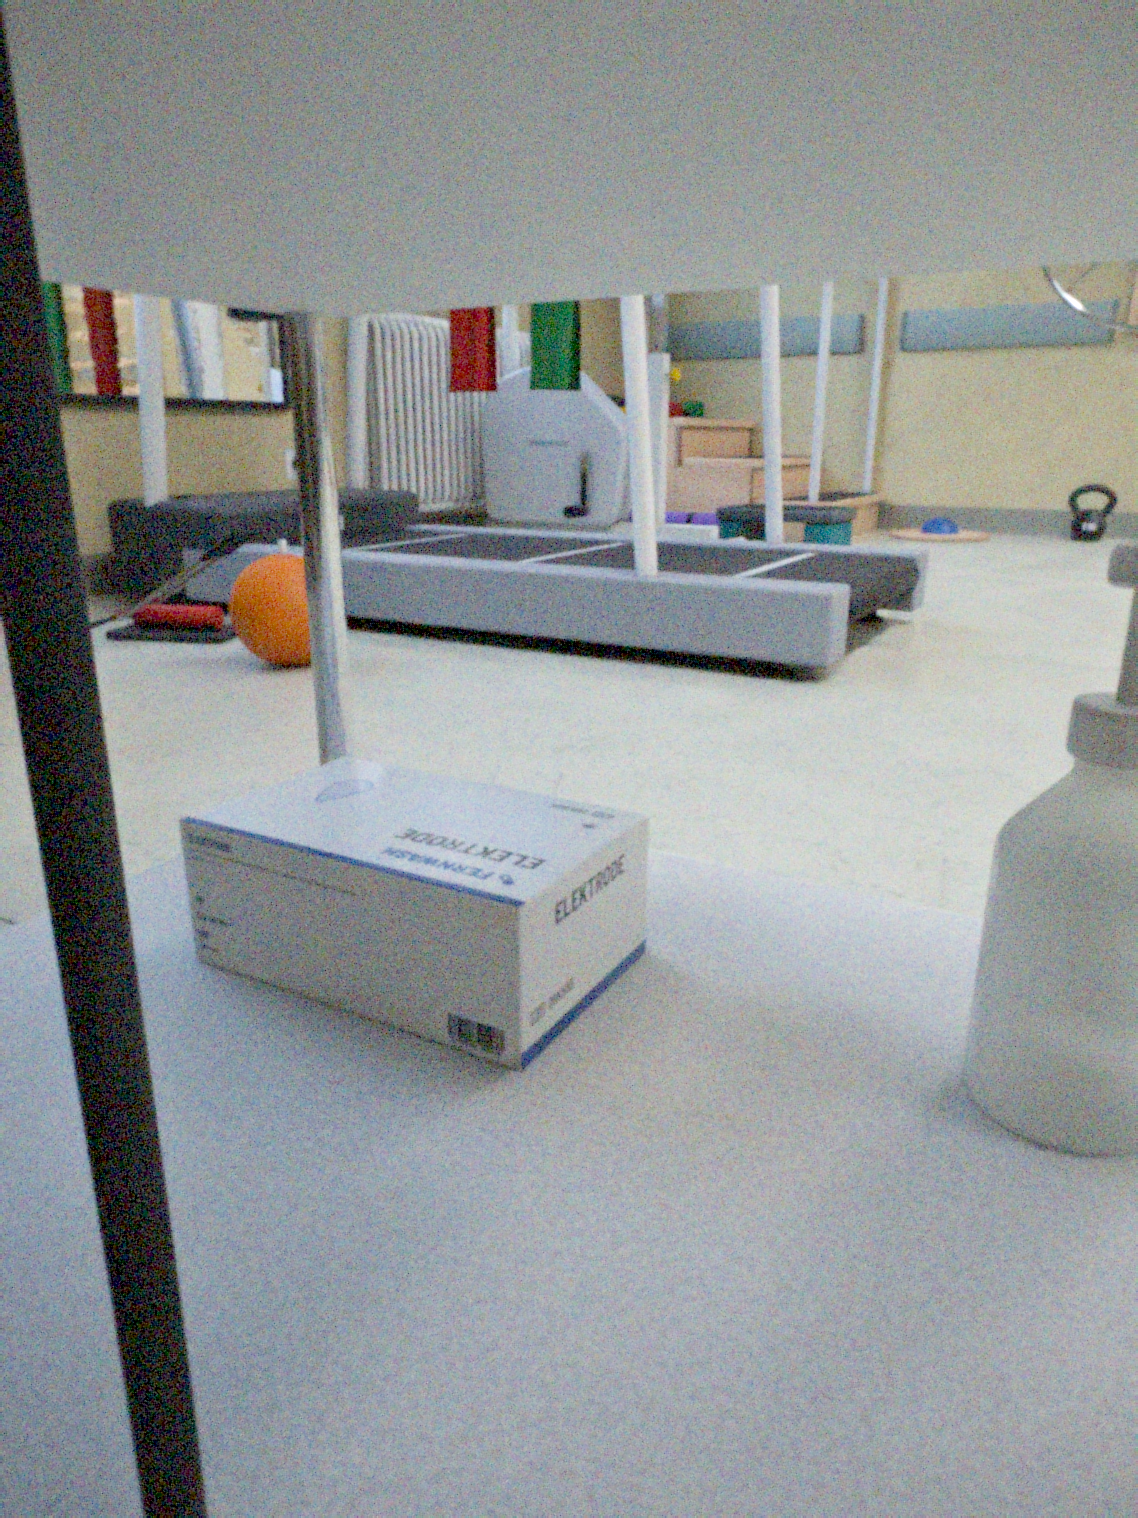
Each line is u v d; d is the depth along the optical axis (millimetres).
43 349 79
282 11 173
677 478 3980
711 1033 415
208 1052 402
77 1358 268
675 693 1559
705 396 4666
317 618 632
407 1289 290
